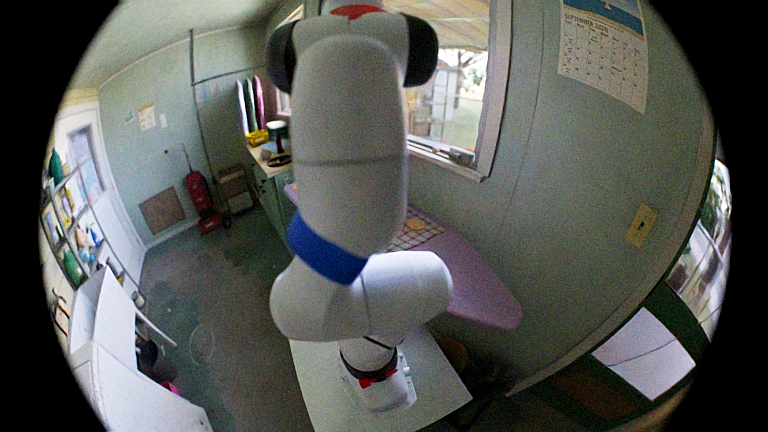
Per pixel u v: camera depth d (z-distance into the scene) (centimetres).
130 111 89.3
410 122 352.1
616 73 20.0
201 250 179.0
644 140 21.2
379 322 24.4
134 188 130.5
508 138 53.8
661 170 18.9
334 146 14.7
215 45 129.1
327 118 13.8
